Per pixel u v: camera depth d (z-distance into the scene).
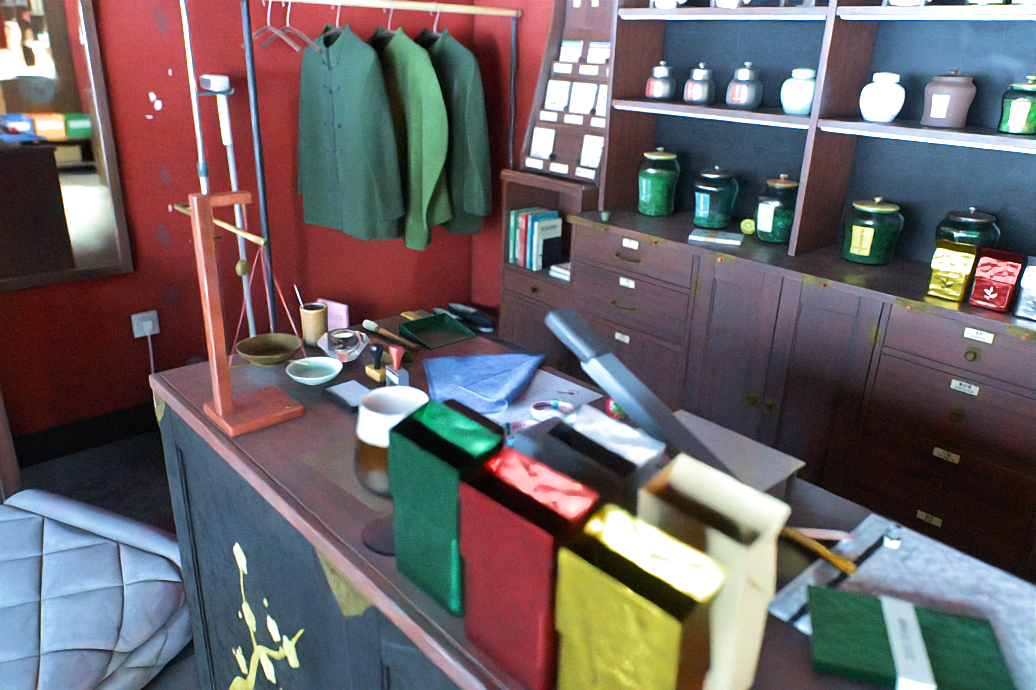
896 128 1.857
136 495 2.439
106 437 2.725
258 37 2.677
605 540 0.600
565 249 3.143
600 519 0.609
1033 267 1.655
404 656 0.776
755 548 0.594
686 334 2.310
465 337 1.457
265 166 2.830
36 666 1.487
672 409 2.416
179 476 1.259
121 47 2.403
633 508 0.701
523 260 2.957
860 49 2.040
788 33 2.254
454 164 2.793
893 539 0.870
